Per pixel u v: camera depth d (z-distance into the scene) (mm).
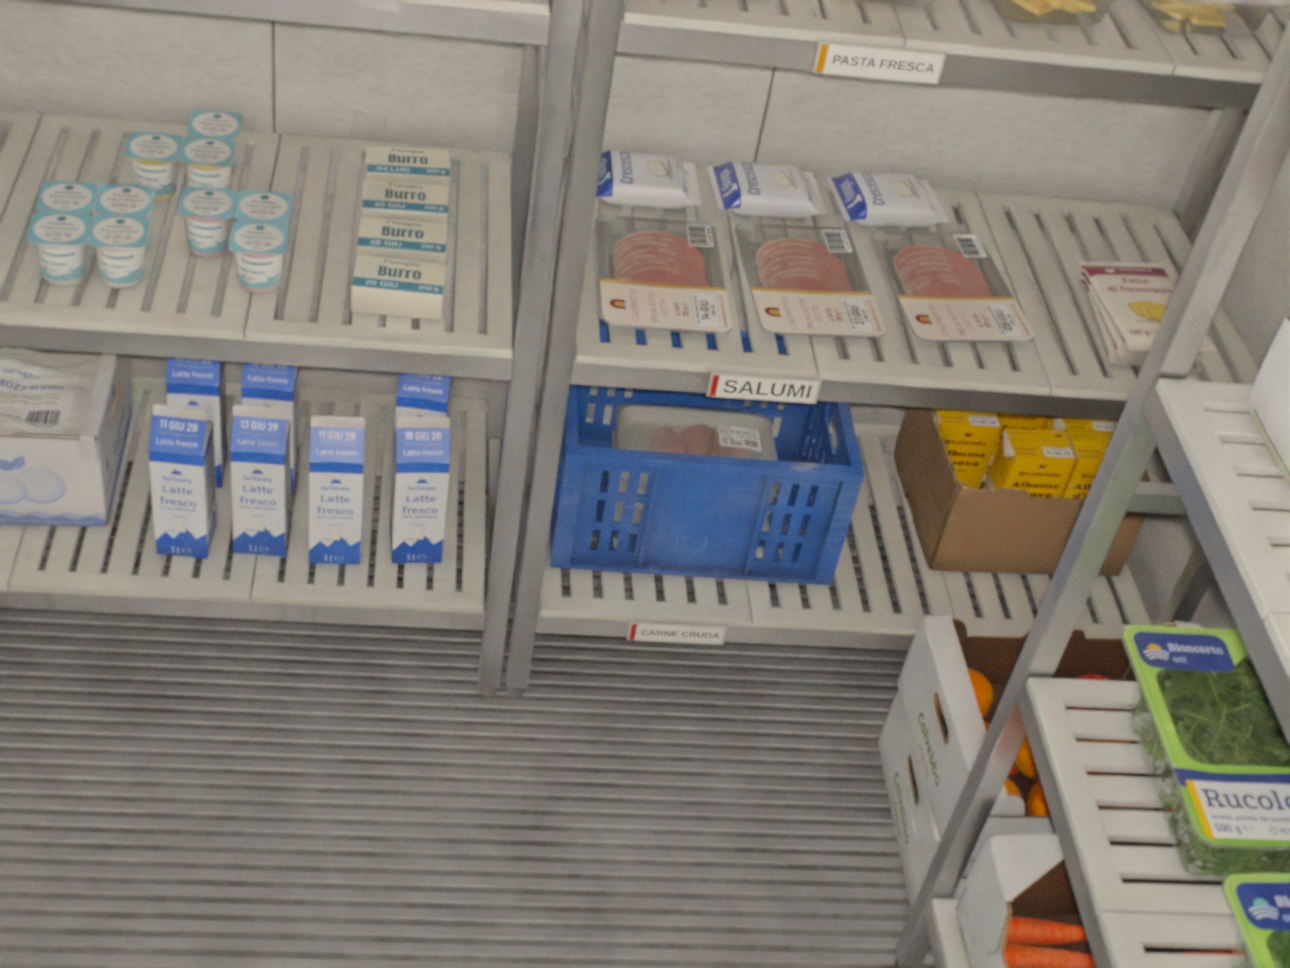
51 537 2518
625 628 2317
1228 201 1375
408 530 2275
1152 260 2320
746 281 2154
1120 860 1589
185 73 2247
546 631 2312
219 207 2010
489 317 2026
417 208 2108
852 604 2371
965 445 2461
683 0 1740
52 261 1936
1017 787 2208
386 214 2104
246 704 2327
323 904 2111
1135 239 2514
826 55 1741
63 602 2223
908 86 2320
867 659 2548
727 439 2379
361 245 2035
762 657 2524
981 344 2118
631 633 2316
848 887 2230
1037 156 2408
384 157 2186
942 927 1986
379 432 2685
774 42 1734
